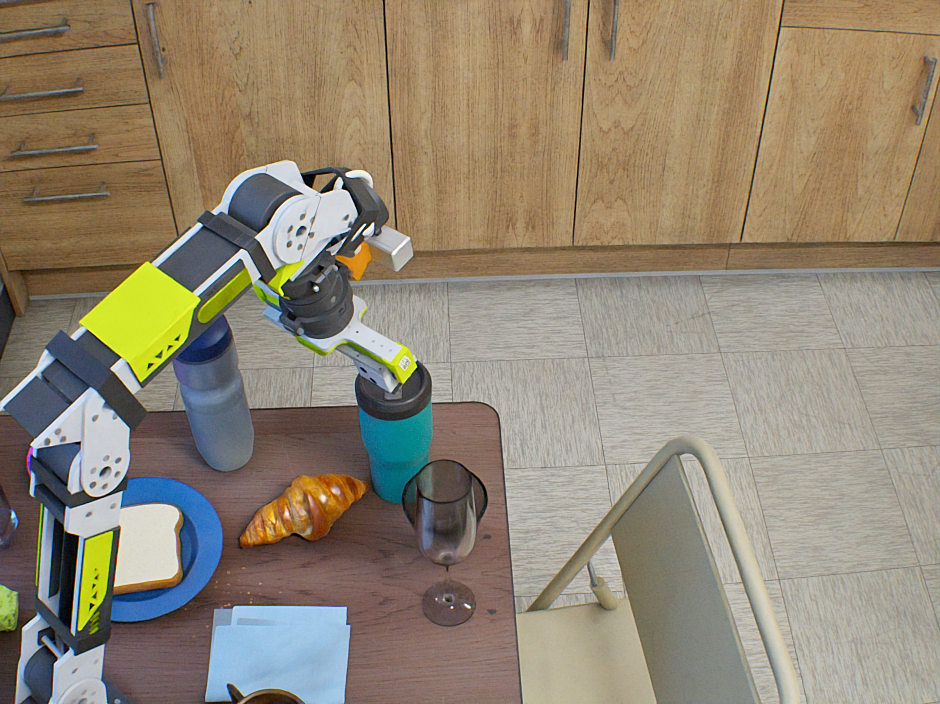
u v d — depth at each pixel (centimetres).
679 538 126.2
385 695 109.7
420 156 230.2
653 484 133.4
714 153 232.5
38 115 216.0
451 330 252.6
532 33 210.1
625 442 229.4
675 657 121.7
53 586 93.2
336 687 109.6
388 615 116.5
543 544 211.6
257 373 243.4
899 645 193.4
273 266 88.3
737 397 238.0
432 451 132.4
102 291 260.7
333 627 114.9
